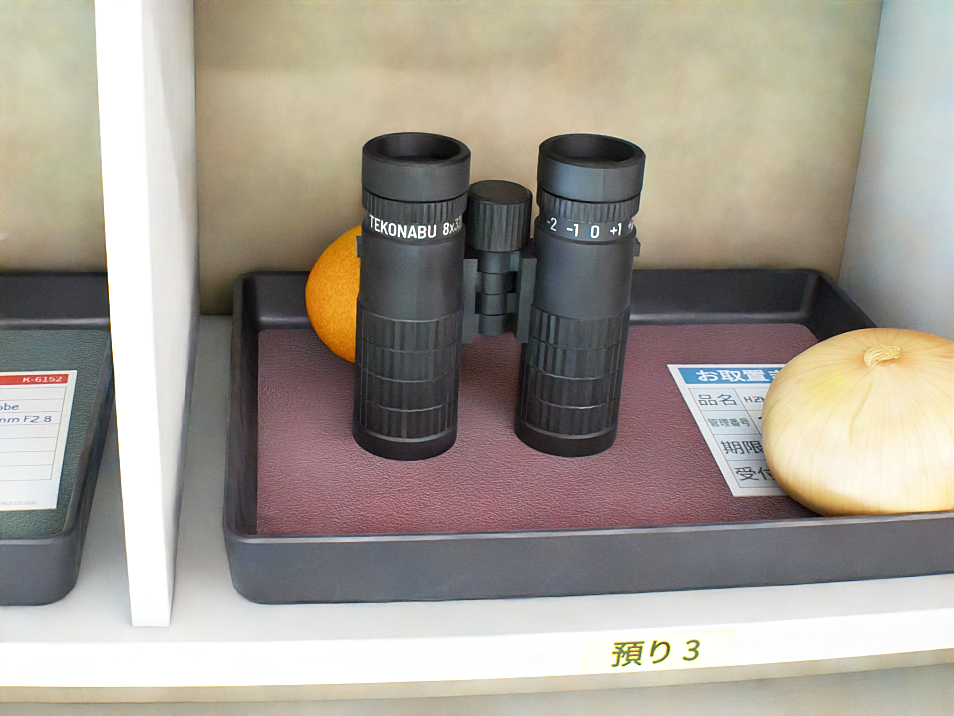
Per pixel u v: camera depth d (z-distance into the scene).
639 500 0.473
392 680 0.413
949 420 0.425
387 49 0.577
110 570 0.435
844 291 0.631
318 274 0.555
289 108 0.584
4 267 0.604
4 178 0.587
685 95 0.595
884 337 0.463
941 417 0.425
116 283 0.361
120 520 0.462
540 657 0.414
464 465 0.493
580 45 0.582
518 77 0.586
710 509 0.468
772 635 0.419
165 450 0.404
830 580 0.432
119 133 0.344
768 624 0.417
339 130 0.590
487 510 0.465
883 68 0.584
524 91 0.589
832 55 0.592
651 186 0.612
